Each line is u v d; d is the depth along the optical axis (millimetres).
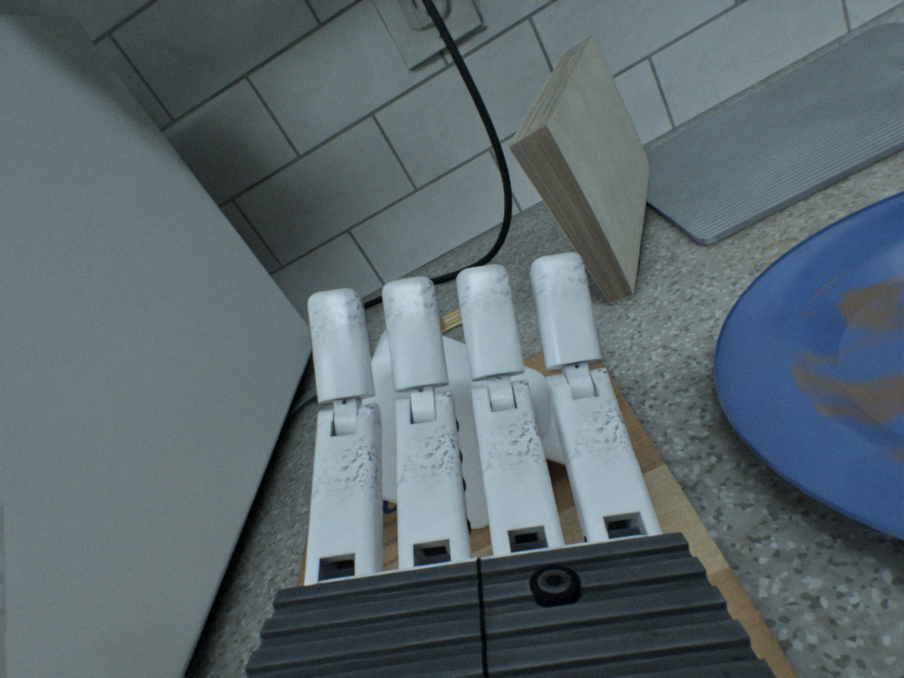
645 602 90
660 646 81
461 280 154
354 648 90
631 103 515
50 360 254
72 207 310
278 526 326
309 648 91
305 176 534
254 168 529
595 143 343
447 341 216
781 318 233
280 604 103
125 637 227
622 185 368
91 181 334
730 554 182
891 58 402
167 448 291
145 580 246
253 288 448
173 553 265
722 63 504
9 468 217
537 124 297
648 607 88
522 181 542
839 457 172
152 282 341
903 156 309
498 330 151
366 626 96
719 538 188
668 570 95
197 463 305
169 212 391
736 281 294
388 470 221
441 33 390
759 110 446
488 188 544
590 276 378
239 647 262
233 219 549
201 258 401
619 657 81
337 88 502
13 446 222
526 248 474
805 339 222
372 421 149
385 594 103
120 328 300
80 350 271
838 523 174
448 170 535
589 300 152
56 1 468
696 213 364
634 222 370
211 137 516
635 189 394
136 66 490
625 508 124
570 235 318
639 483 128
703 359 260
